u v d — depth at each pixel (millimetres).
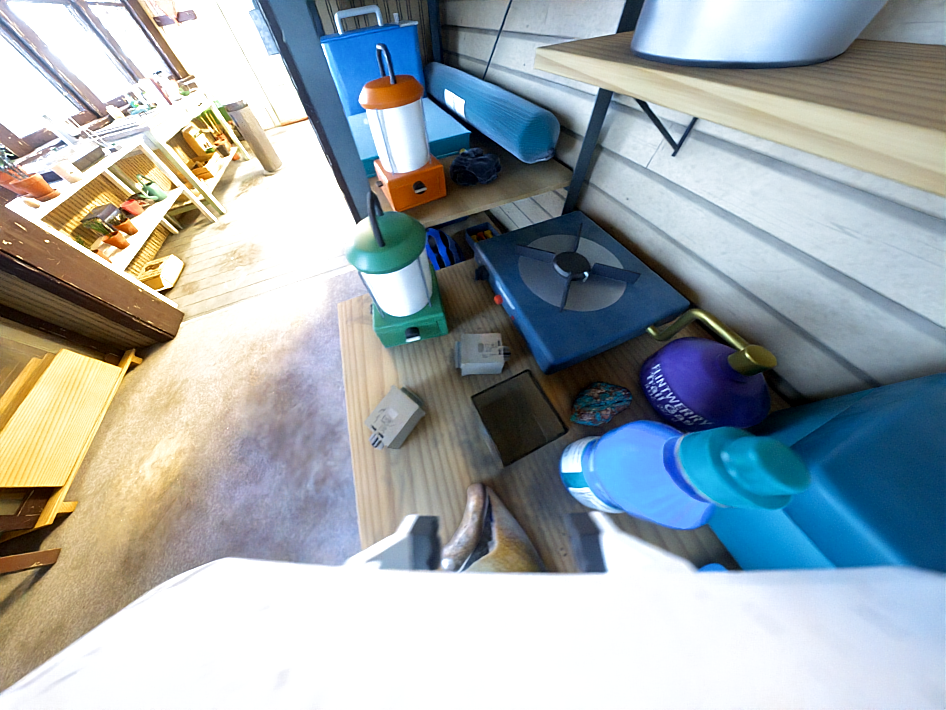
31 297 1110
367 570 65
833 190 225
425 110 718
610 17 360
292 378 1312
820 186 232
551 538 250
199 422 1210
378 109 356
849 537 141
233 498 996
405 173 436
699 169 321
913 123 95
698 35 160
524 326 354
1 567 792
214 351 1472
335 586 59
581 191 538
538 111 456
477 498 262
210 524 946
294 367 1351
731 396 242
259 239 2164
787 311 279
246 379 1334
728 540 222
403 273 299
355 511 935
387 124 374
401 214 311
